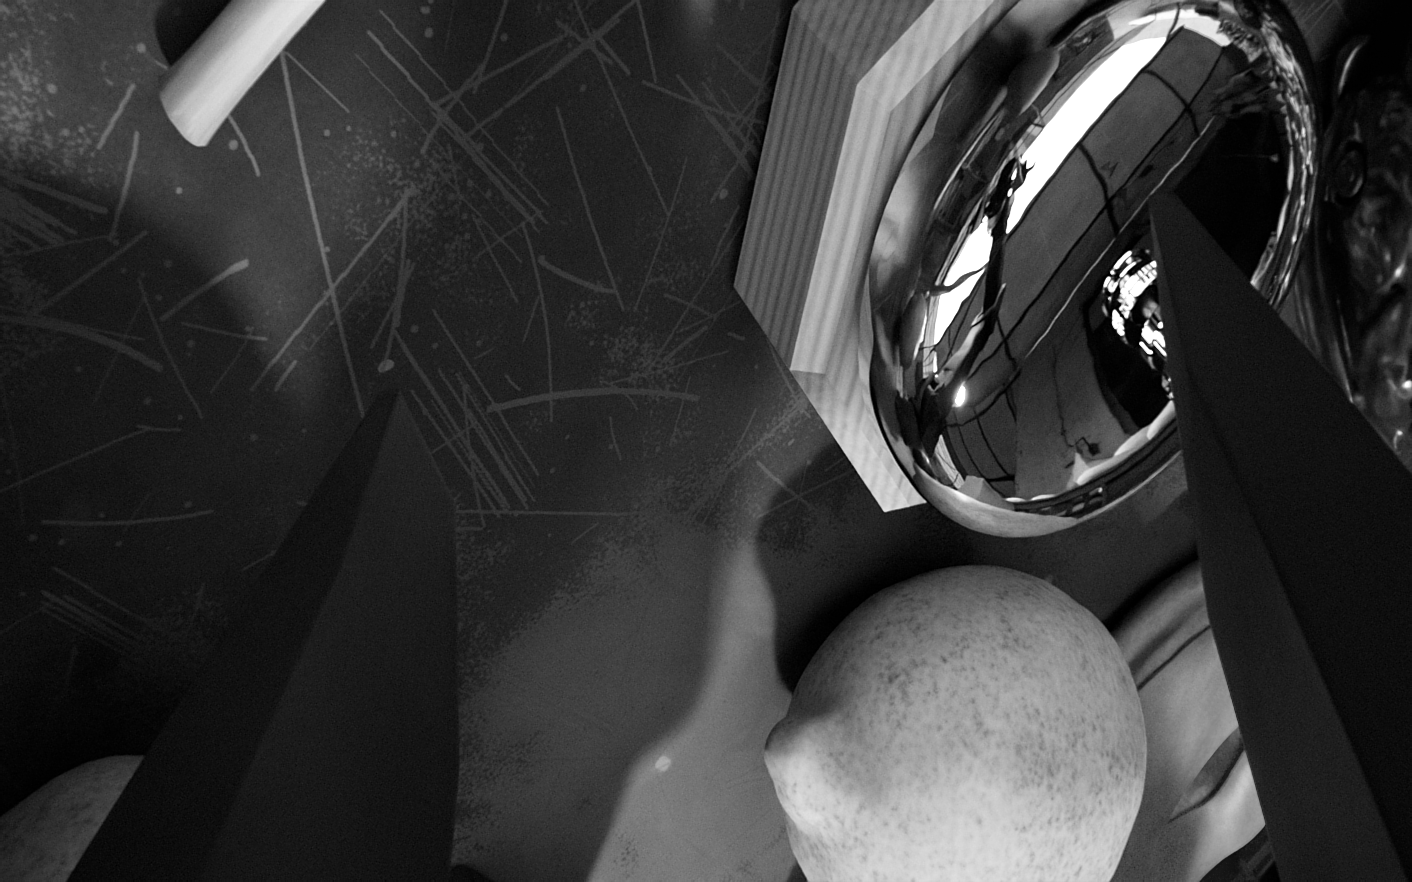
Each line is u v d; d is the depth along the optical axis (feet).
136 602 0.893
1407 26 1.227
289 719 0.303
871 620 1.153
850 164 0.882
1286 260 0.969
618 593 1.098
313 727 0.311
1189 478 0.326
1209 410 0.277
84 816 0.787
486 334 0.925
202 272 0.808
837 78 0.876
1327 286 1.165
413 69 0.811
